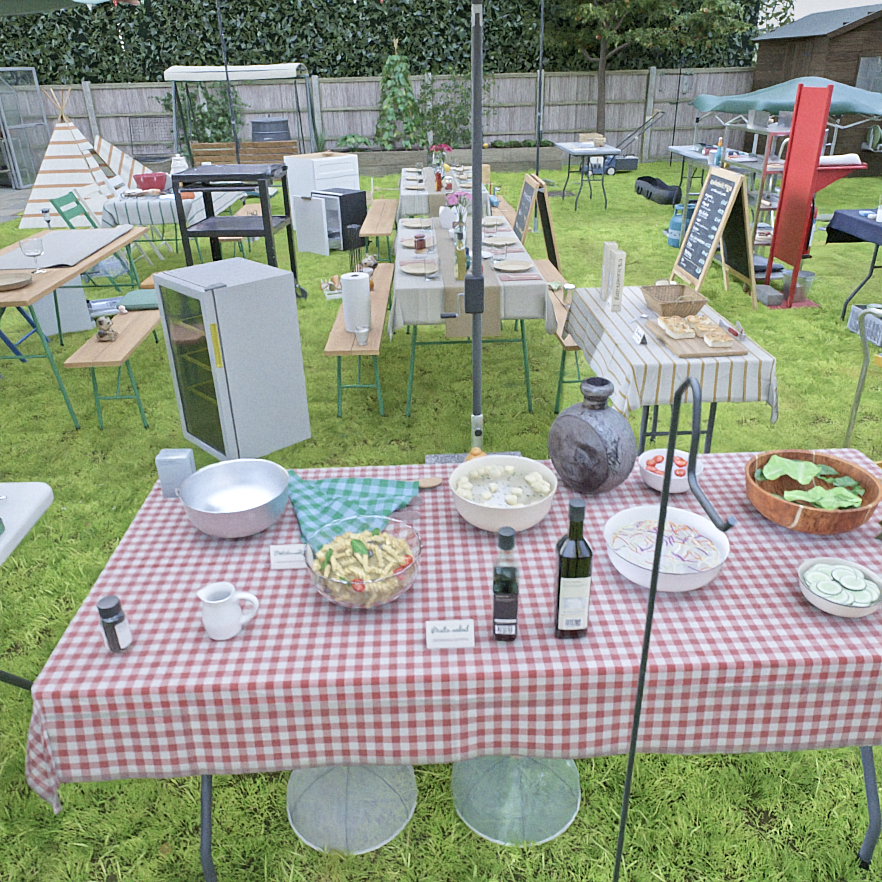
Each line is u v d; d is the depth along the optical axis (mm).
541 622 1402
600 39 12407
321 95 13151
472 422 3187
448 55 13334
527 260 3928
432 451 3626
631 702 1316
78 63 13622
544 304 3532
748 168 5870
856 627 1369
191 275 3417
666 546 1587
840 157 5191
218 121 13187
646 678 1298
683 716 1329
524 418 3932
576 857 1766
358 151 13041
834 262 6778
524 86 13201
